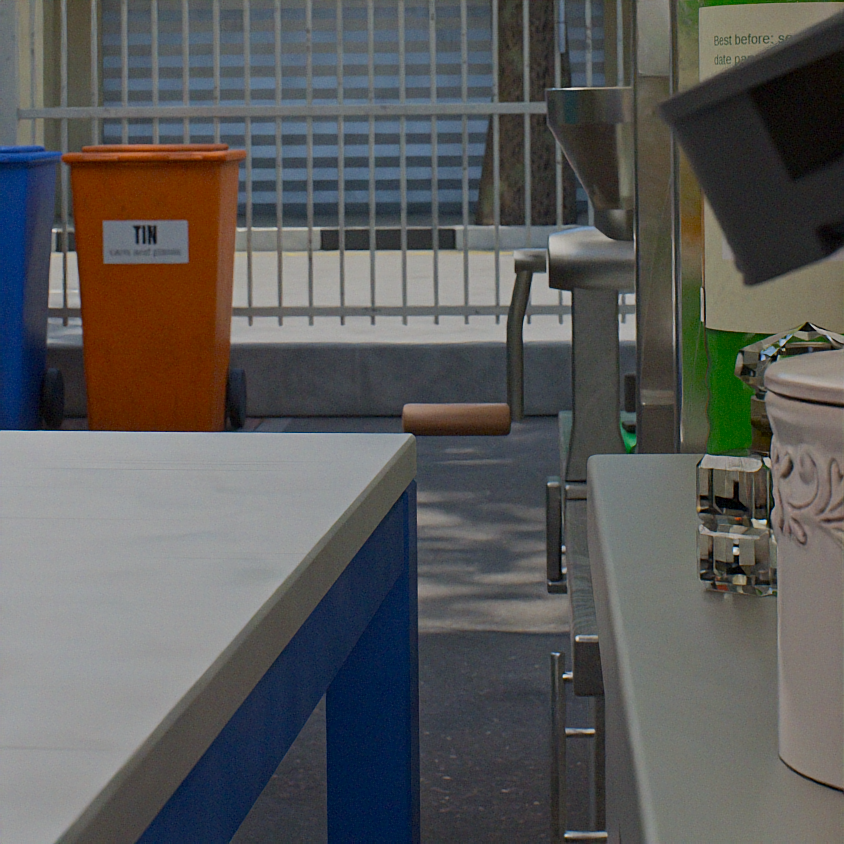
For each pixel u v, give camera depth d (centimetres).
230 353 821.2
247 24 829.5
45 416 790.4
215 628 54.9
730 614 70.6
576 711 409.1
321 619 66.6
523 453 726.8
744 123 28.6
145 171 754.2
